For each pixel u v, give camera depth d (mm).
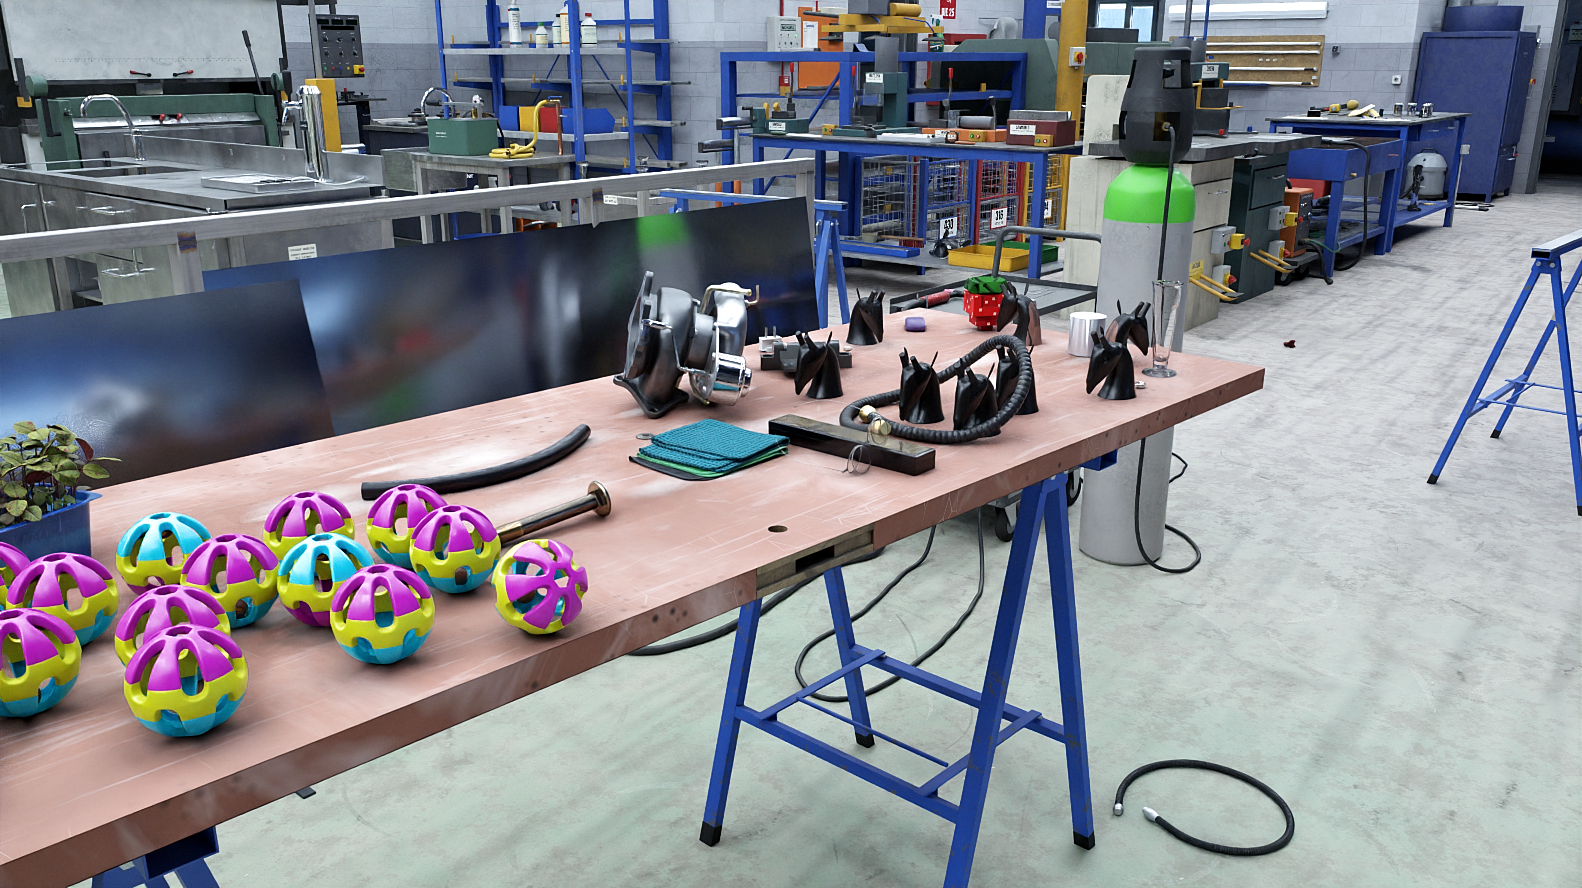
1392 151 8328
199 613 981
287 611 1141
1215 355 5787
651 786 2375
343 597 1016
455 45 11679
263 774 901
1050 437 1661
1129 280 3174
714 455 1534
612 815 2284
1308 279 7750
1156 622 3062
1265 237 7132
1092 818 2166
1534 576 3332
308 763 925
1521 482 4066
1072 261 6458
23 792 861
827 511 1392
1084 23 8988
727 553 1274
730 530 1336
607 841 2209
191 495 1442
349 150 8118
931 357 2101
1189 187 3133
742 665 2159
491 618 1127
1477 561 3431
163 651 899
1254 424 4705
